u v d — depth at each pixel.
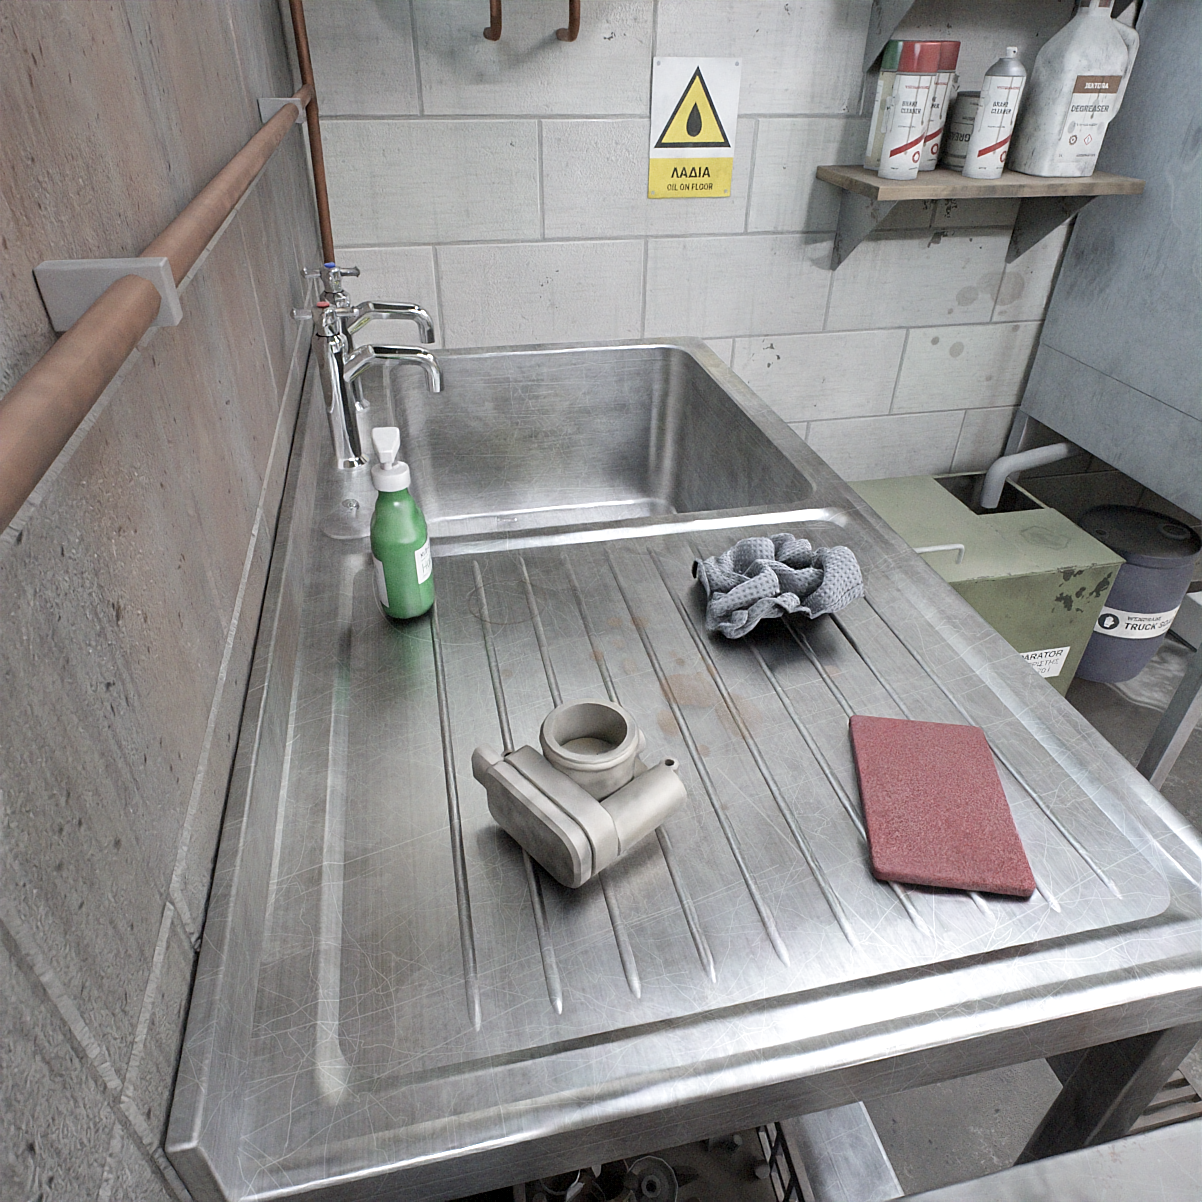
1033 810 0.594
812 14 1.472
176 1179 0.370
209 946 0.424
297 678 0.690
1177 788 1.829
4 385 0.294
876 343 1.851
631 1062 0.440
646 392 1.450
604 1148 0.434
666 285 1.680
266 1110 0.418
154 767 0.398
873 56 1.493
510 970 0.489
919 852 0.549
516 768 0.545
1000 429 2.051
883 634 0.763
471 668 0.714
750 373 1.826
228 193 0.509
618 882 0.540
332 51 1.354
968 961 0.494
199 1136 0.354
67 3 0.397
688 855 0.558
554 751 0.537
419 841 0.564
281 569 0.712
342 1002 0.471
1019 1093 1.302
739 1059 0.441
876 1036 0.452
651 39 1.442
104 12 0.451
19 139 0.328
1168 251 1.564
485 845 0.562
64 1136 0.278
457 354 1.355
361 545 0.864
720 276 1.694
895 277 1.775
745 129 1.551
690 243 1.645
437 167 1.478
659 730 0.655
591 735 0.592
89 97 0.413
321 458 1.030
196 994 0.404
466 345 1.660
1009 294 1.855
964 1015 0.462
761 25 1.464
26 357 0.313
